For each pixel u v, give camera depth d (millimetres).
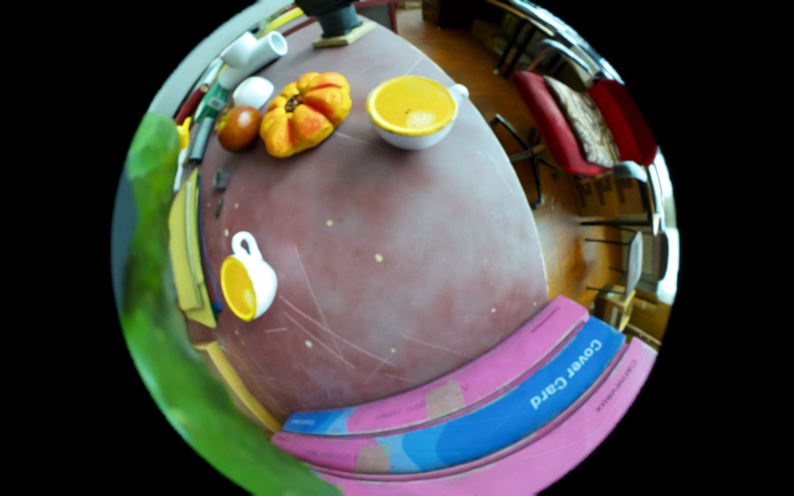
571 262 811
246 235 128
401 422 111
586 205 652
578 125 235
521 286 140
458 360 151
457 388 122
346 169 144
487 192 136
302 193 150
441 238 143
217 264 172
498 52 613
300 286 158
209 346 169
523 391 73
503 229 137
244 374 194
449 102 90
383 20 225
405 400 140
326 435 118
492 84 741
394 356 157
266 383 187
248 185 156
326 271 154
